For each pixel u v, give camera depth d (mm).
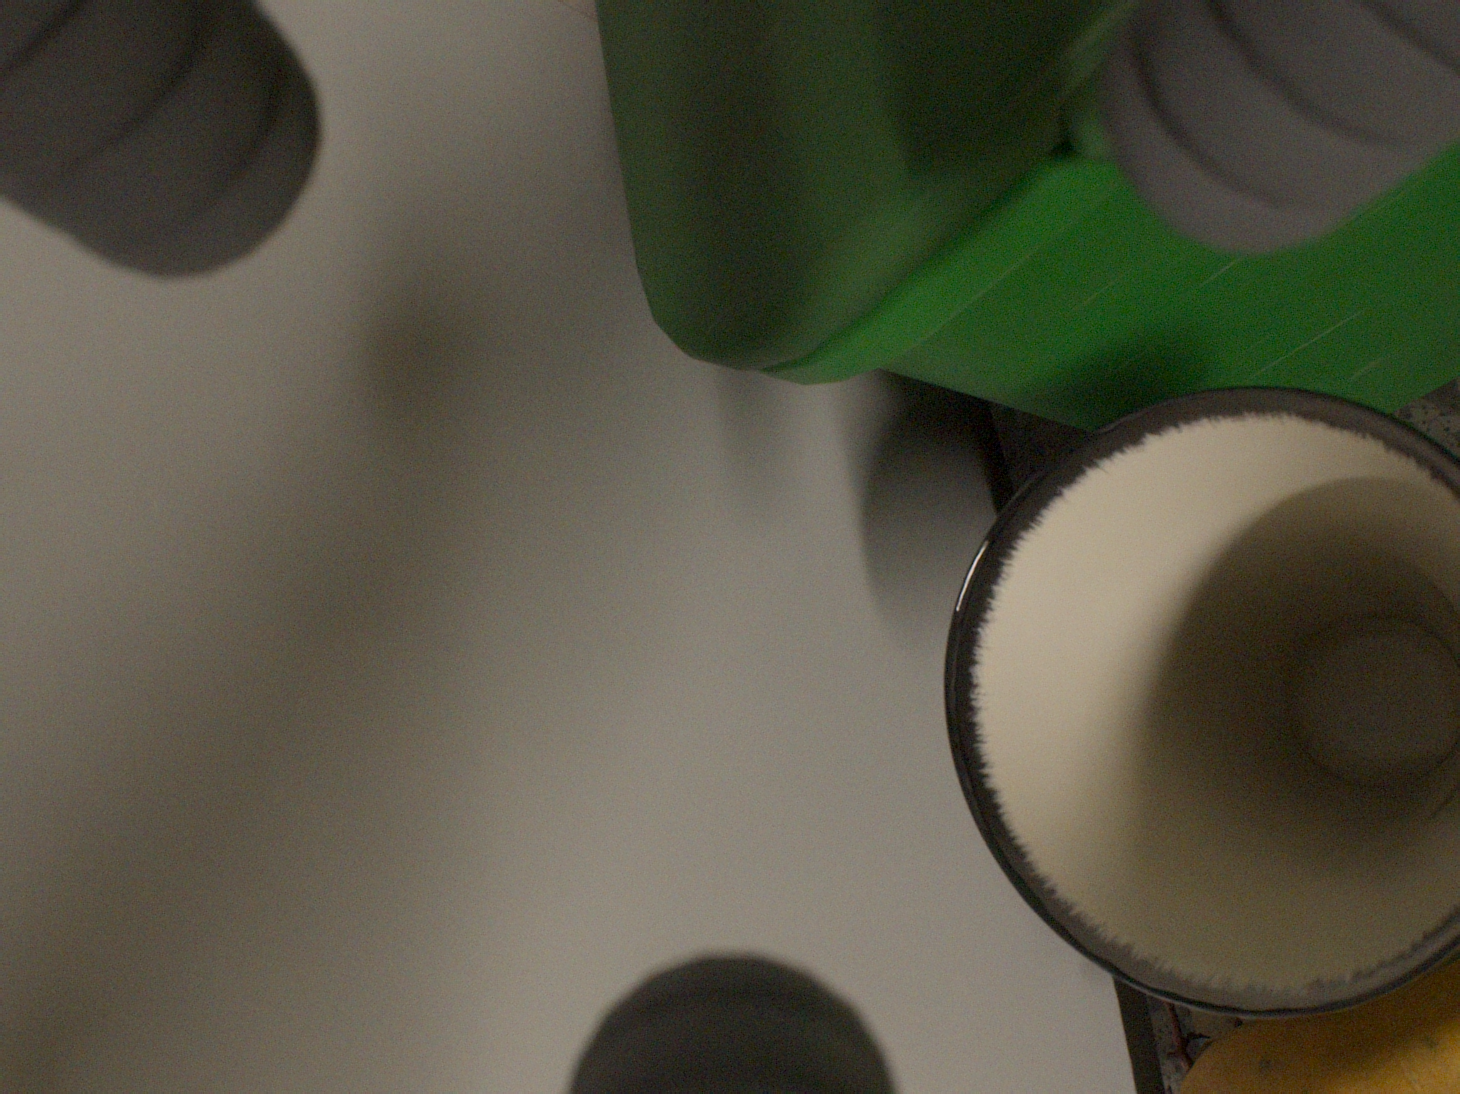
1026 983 245
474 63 246
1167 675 170
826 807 221
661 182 142
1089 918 120
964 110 88
